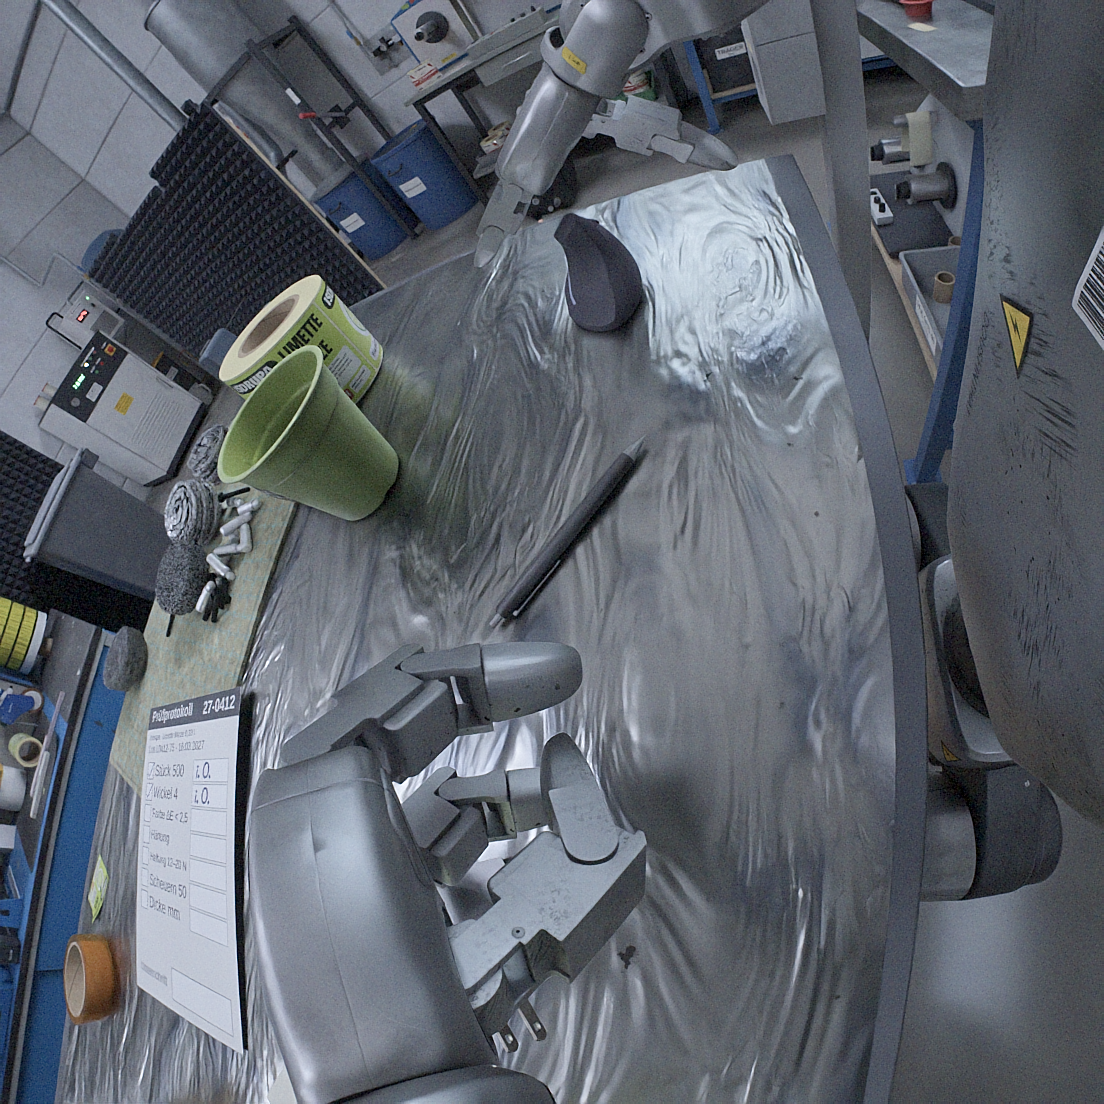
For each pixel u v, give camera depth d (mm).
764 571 223
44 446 2802
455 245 2533
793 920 152
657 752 212
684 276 333
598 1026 163
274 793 96
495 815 181
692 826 189
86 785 1168
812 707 187
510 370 378
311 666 347
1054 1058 374
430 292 513
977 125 335
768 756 188
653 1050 148
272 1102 197
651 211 390
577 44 181
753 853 173
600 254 321
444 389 410
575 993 175
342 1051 55
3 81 1881
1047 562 89
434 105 2452
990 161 69
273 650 379
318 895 75
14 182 2295
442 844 147
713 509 249
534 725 246
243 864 299
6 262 2354
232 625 420
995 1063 416
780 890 160
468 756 256
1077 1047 364
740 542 235
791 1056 125
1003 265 80
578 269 347
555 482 307
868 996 124
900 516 199
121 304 2807
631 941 177
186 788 357
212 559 443
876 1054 111
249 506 476
